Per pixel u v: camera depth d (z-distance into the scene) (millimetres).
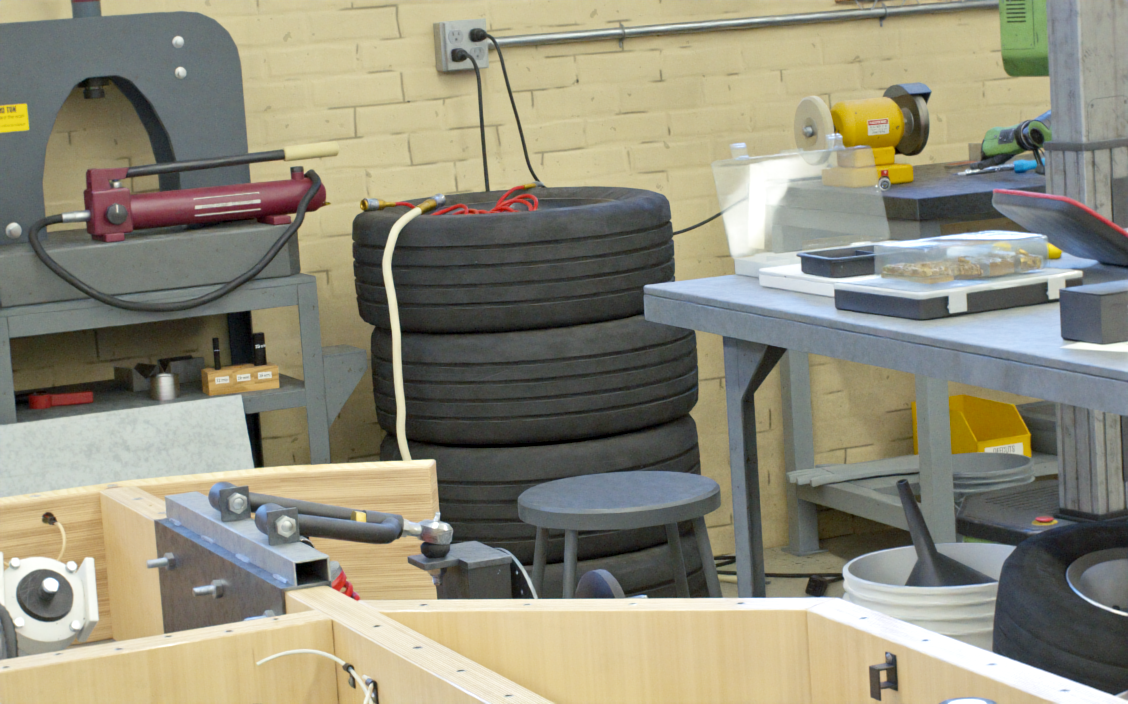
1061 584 3695
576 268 5276
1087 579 3771
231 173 5571
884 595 4000
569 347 5268
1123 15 5203
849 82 6406
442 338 5322
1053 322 3464
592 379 5284
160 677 2575
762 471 6412
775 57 6323
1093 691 2206
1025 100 6600
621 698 2605
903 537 6457
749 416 4183
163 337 5812
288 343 5923
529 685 2627
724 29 6246
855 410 6496
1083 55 5159
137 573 3280
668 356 5391
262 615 2829
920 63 6476
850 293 3688
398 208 5643
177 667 2581
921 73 6480
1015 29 5332
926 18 6471
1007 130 5931
